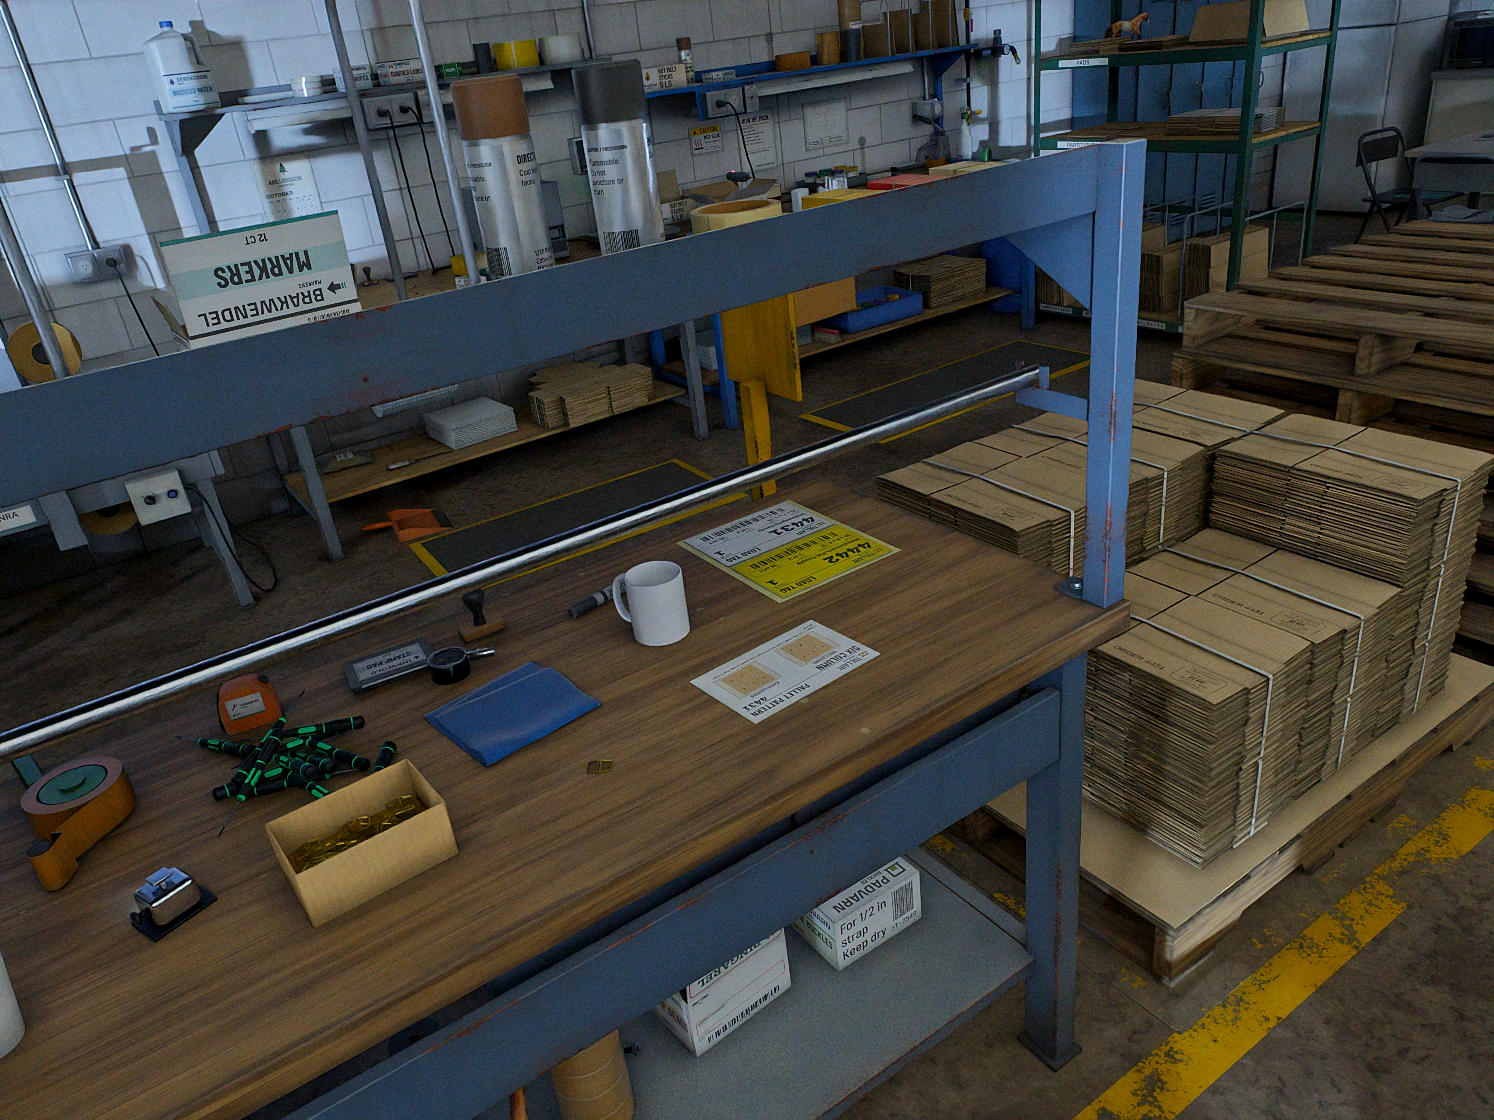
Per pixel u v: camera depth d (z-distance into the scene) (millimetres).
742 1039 1722
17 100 3766
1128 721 2071
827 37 5245
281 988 1021
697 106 4877
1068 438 2544
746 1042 1717
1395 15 6950
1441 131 7142
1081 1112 1784
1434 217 5200
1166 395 2740
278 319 890
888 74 5452
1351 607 2117
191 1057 959
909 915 1887
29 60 3751
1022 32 6221
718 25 5152
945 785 1441
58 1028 1007
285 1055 951
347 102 4123
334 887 1086
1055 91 6509
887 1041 1689
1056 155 1201
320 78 4072
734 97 4901
